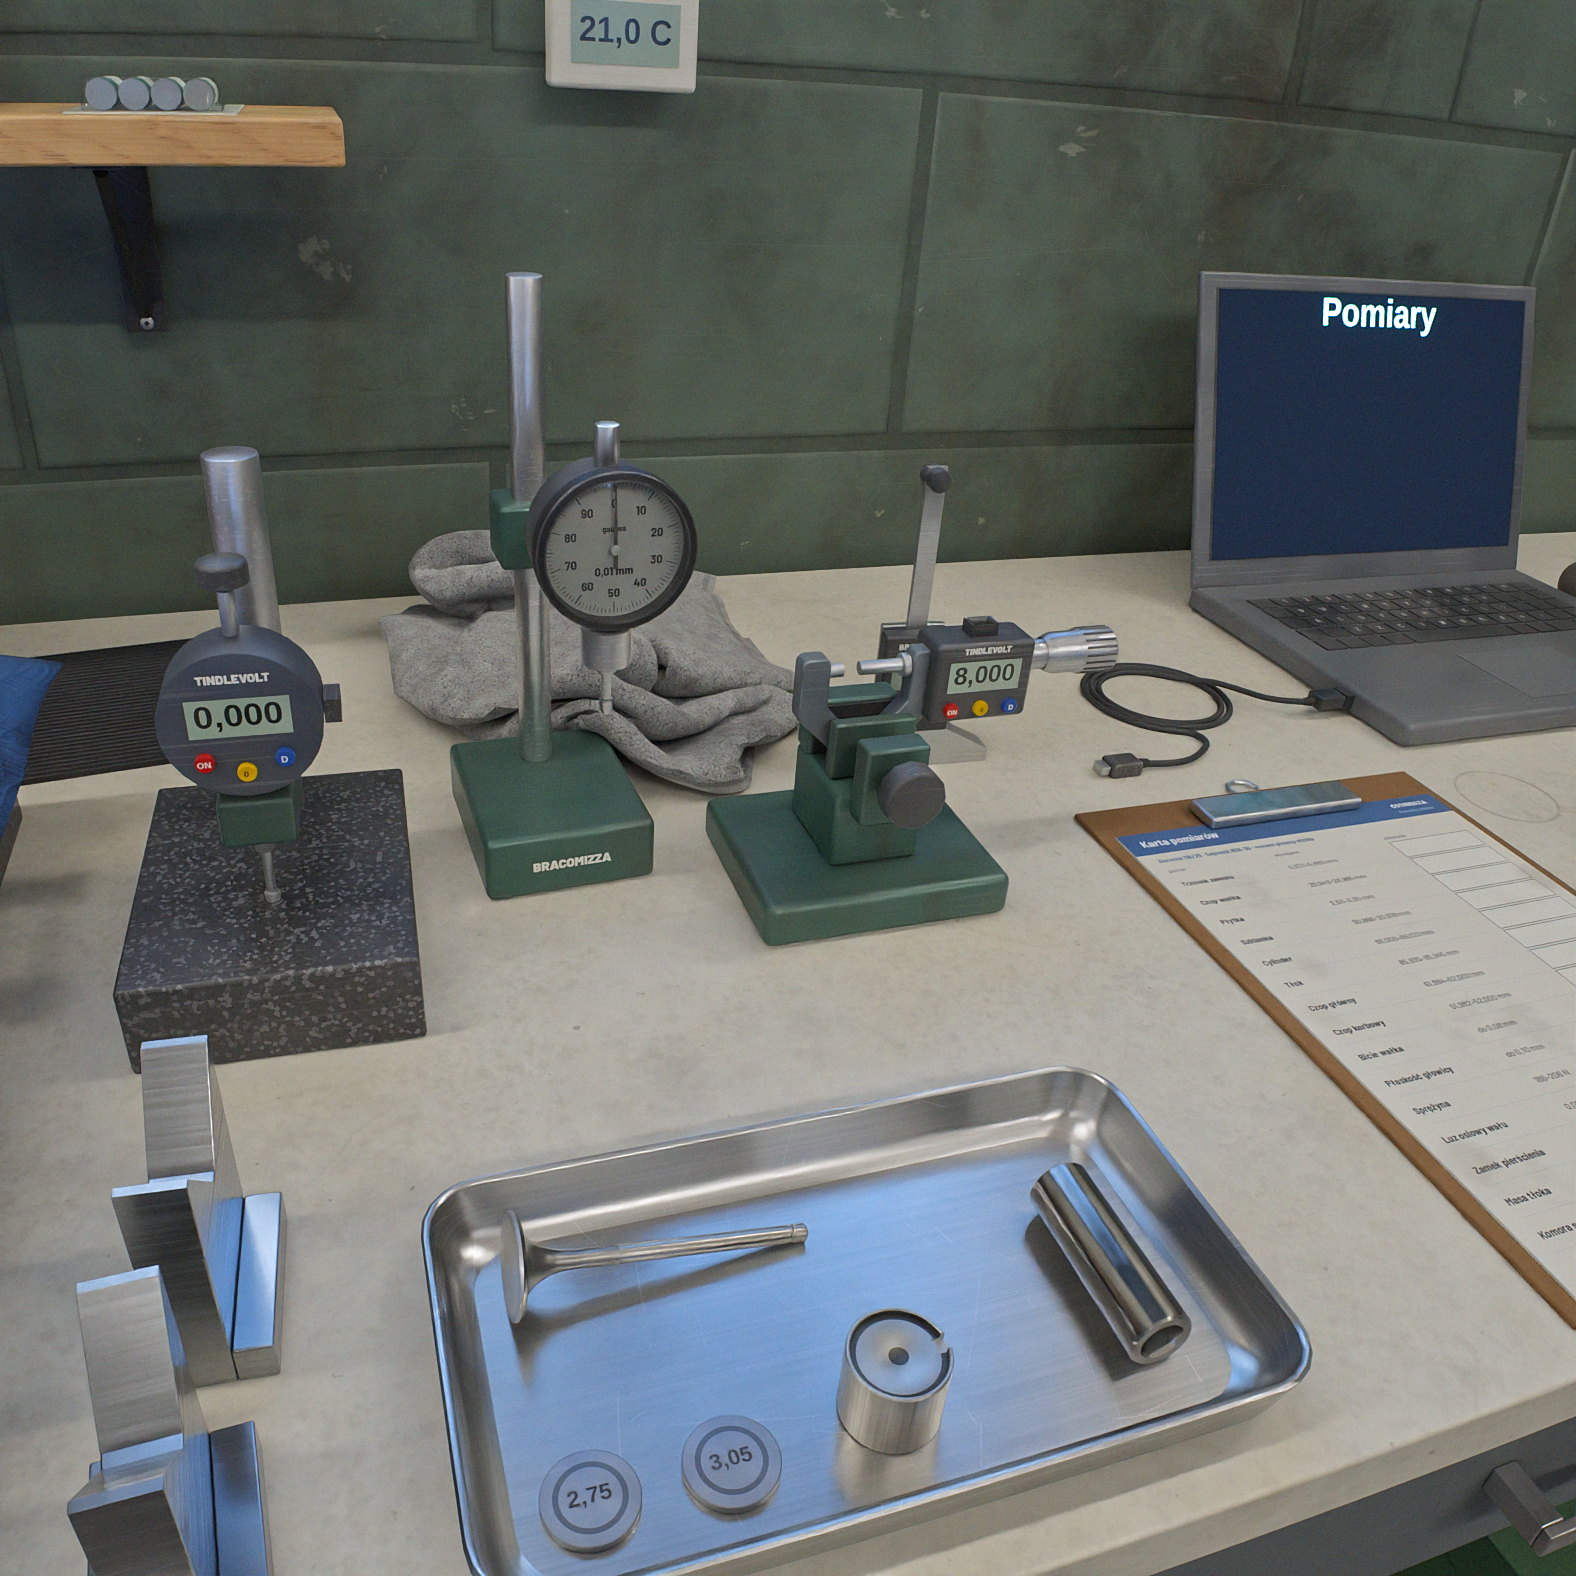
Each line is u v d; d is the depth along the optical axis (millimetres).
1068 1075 466
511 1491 336
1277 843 652
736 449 928
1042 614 921
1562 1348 397
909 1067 498
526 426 540
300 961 469
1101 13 846
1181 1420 343
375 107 744
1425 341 957
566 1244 409
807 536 980
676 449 914
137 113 586
